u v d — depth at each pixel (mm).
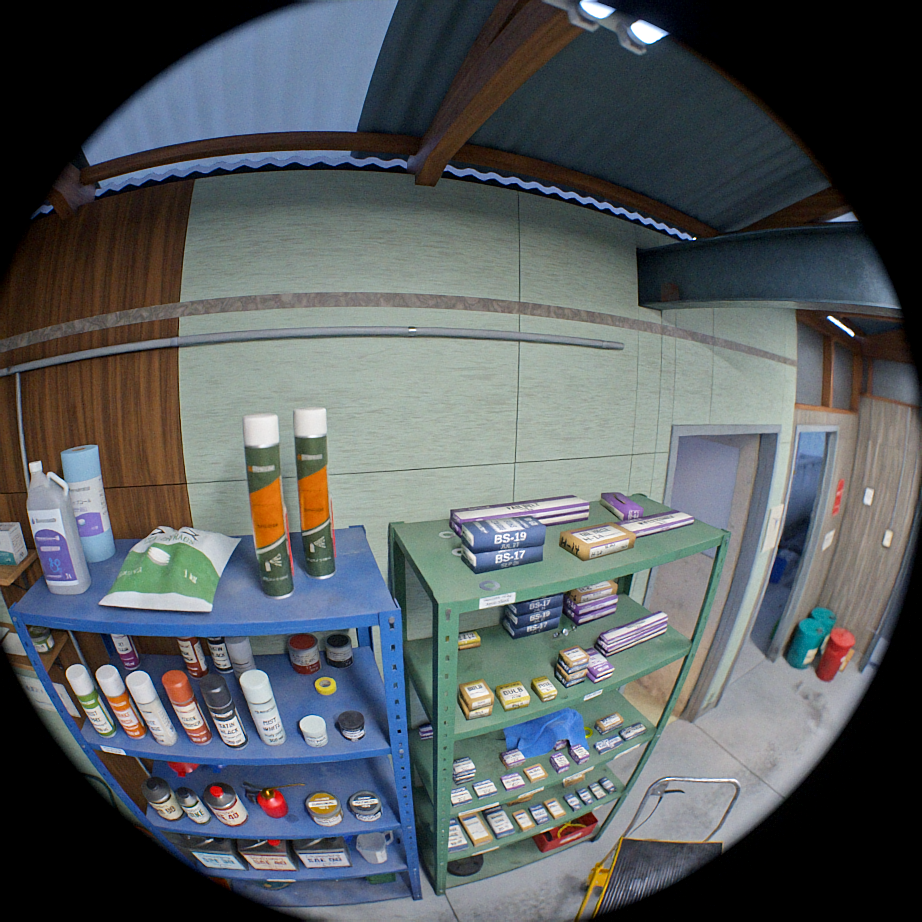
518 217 1102
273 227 905
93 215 703
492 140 975
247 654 916
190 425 948
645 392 1367
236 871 831
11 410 722
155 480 940
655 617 1215
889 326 1877
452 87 677
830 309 674
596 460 1352
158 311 854
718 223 1275
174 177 855
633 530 1053
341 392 1059
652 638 1196
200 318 900
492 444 1221
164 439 930
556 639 1248
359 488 1126
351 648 1115
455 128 719
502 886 1215
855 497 2381
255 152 831
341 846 949
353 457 1104
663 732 2168
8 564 683
